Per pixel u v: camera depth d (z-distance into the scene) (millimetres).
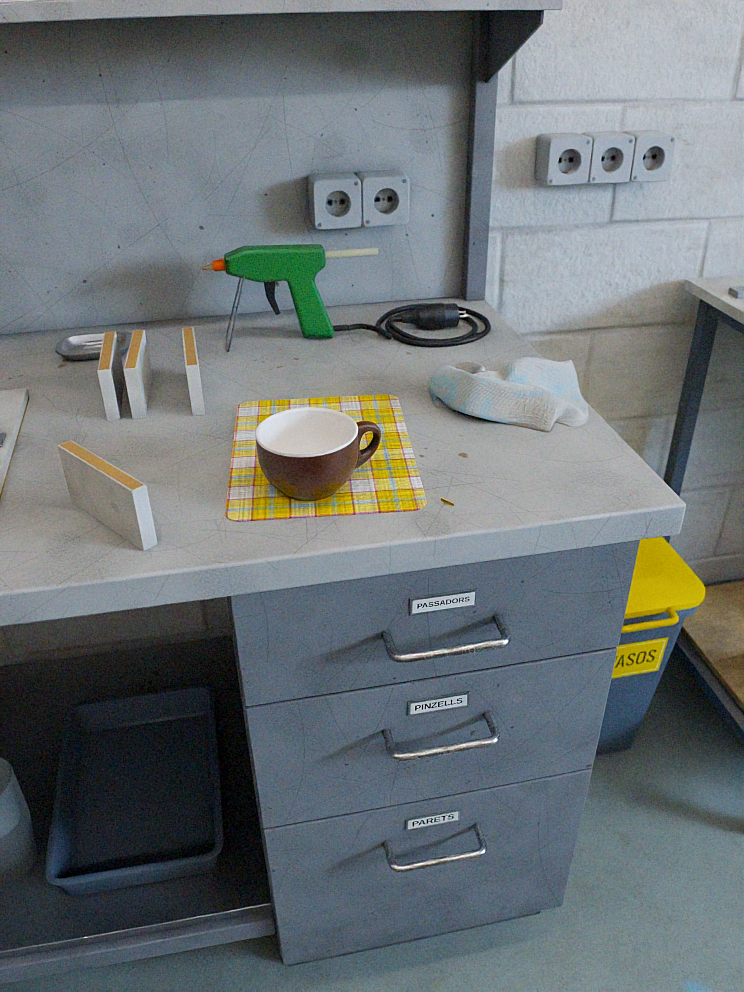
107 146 1152
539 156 1307
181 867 1171
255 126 1179
